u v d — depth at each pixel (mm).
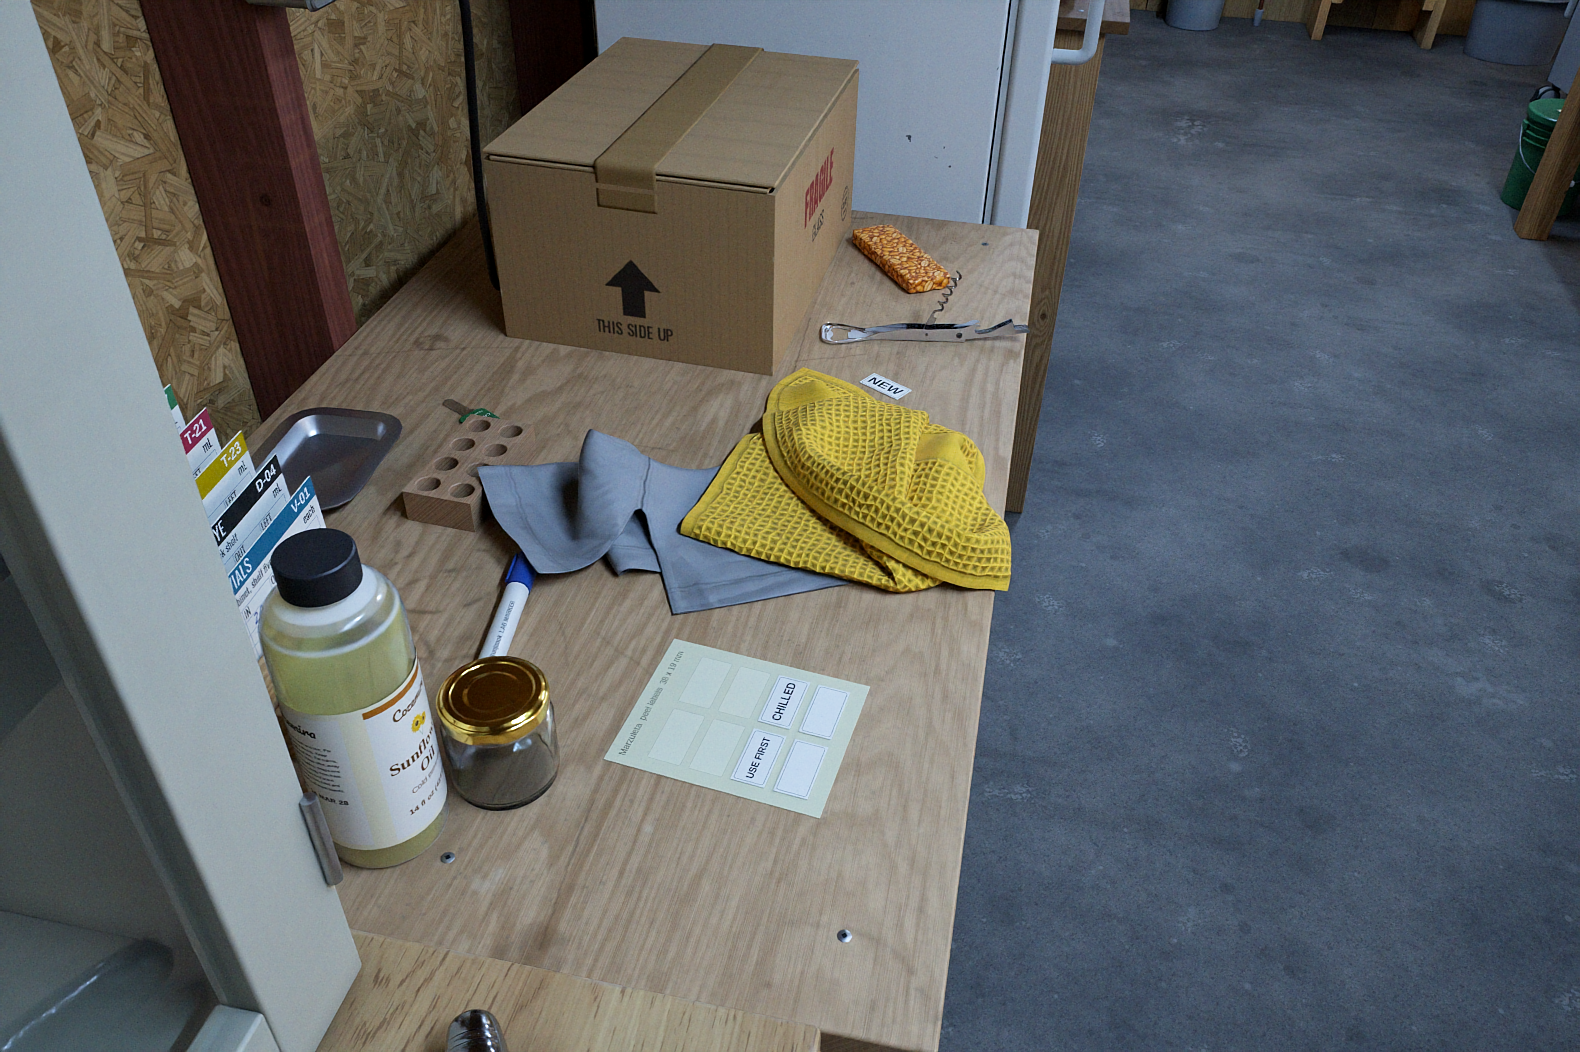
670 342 980
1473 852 1703
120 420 333
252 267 958
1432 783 1801
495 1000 522
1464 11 4847
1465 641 2048
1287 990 1528
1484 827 1738
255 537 664
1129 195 3524
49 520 313
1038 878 1651
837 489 795
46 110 293
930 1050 530
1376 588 2152
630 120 974
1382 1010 1509
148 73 862
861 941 572
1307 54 4650
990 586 771
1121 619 2071
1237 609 2099
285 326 987
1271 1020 1495
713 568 779
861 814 631
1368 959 1565
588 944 567
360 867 598
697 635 735
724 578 773
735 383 966
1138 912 1613
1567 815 1759
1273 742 1857
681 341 977
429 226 1302
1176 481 2396
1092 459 2450
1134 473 2415
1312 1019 1497
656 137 942
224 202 927
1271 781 1796
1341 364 2778
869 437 862
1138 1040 1470
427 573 774
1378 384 2711
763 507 820
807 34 1204
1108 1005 1506
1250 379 2715
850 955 566
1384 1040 1478
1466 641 2048
